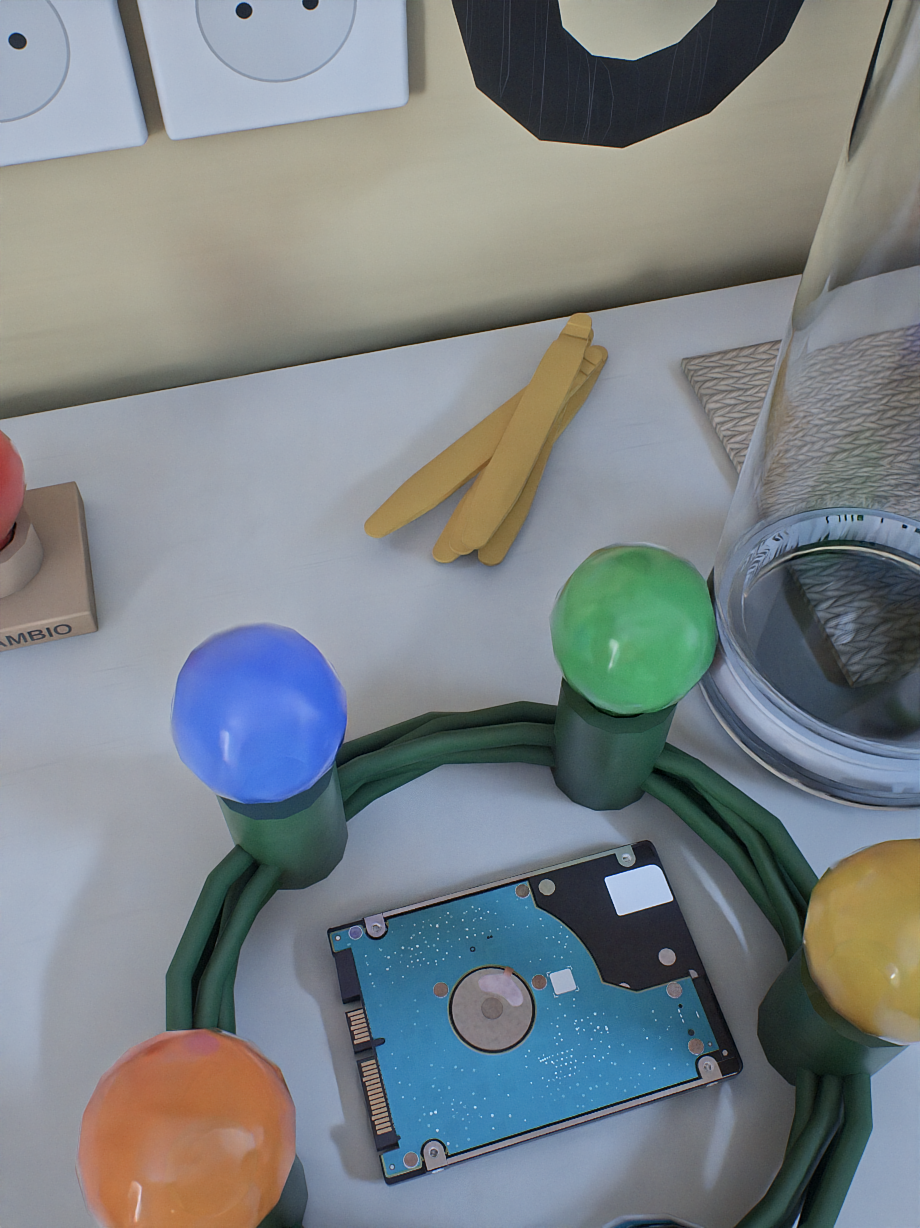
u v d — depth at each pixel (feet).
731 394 1.527
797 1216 0.978
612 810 1.210
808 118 1.548
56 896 1.154
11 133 1.252
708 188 1.598
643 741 1.094
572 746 1.136
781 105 1.520
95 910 1.146
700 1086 1.039
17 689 1.285
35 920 1.140
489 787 1.223
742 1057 1.073
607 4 1.344
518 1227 0.993
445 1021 1.068
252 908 1.088
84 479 1.455
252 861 1.111
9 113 1.233
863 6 1.434
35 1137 1.030
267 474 1.462
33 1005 1.094
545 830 1.197
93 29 1.188
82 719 1.265
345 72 1.295
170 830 1.194
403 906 1.150
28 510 1.376
